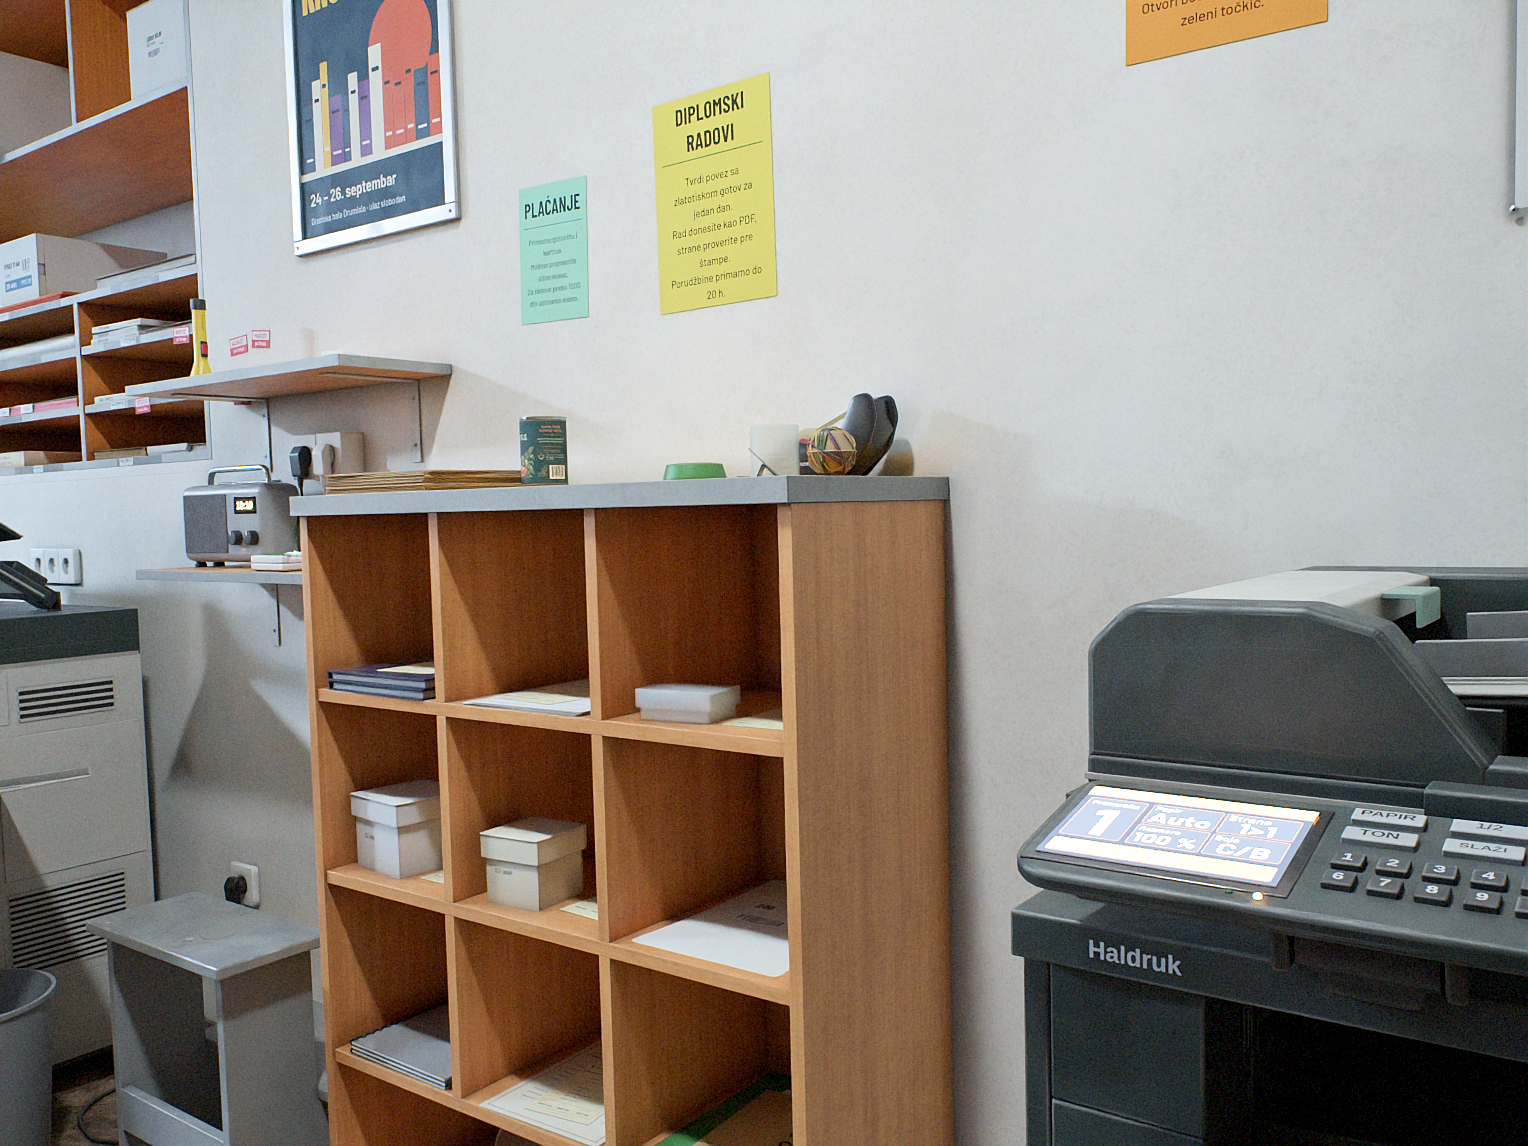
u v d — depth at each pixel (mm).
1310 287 1297
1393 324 1253
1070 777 1491
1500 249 1194
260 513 2260
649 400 1848
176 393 2293
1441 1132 802
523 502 1523
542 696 1655
